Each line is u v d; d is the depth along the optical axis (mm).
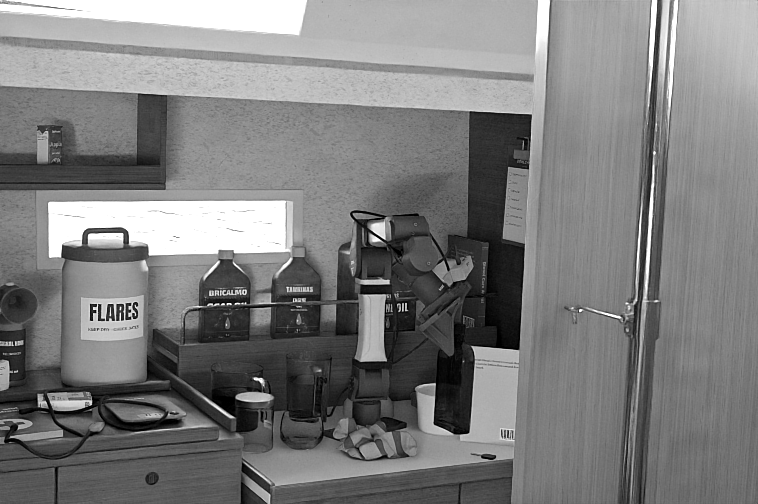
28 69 2070
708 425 1658
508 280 3148
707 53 1574
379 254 2685
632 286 1434
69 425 2390
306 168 3106
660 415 1618
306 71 2300
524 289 1524
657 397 1612
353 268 2689
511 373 2668
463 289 2483
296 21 2288
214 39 2211
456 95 2454
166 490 2308
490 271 3223
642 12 1521
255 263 3057
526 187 3037
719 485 1681
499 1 2422
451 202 3294
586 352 1551
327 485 2345
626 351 1579
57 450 2194
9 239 2801
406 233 2444
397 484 2414
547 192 1493
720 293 1637
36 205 2818
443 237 3291
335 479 2356
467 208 3317
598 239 1536
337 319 3077
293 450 2595
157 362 2829
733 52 1593
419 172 3246
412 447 2561
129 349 2677
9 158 2791
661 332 1601
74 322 2653
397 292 3045
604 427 1579
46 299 2844
